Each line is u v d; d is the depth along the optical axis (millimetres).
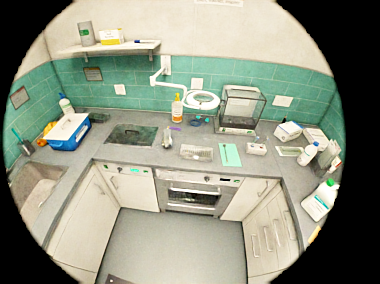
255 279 913
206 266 1206
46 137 923
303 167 885
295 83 1023
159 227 1468
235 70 1041
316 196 604
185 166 905
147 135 1107
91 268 985
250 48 933
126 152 991
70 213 800
